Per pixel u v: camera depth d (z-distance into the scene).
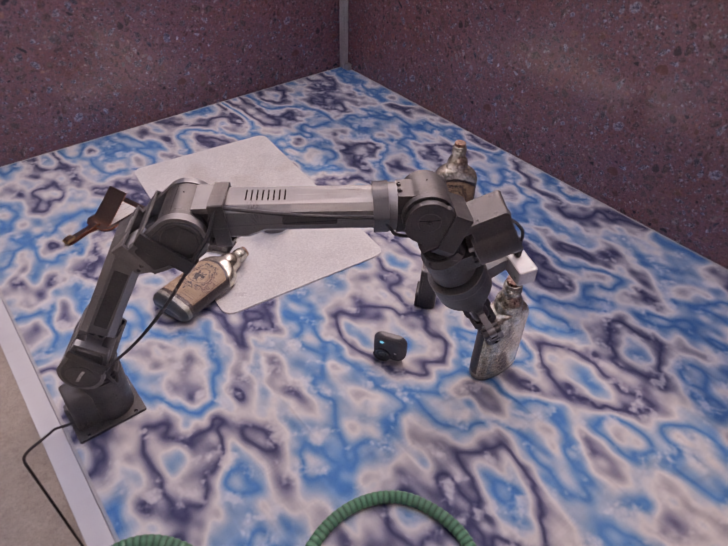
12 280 1.093
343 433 0.856
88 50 1.375
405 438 0.851
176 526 0.750
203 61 1.569
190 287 1.020
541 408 0.894
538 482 0.802
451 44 1.479
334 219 0.643
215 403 0.893
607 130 1.231
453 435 0.856
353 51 1.810
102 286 0.696
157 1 1.412
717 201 1.108
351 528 0.751
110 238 1.192
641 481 0.806
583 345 0.992
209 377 0.930
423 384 0.925
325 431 0.858
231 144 1.479
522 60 1.329
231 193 0.648
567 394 0.915
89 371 0.768
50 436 0.849
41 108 1.379
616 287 1.102
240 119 1.589
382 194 0.635
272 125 1.566
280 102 1.670
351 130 1.551
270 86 1.744
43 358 0.954
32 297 1.060
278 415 0.878
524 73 1.339
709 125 1.064
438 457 0.829
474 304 0.746
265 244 1.179
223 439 0.846
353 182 1.362
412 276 1.118
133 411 0.873
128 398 0.867
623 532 0.752
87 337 0.753
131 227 0.664
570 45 1.219
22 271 1.112
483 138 1.523
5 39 1.259
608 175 1.273
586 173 1.315
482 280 0.727
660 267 1.148
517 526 0.756
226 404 0.891
